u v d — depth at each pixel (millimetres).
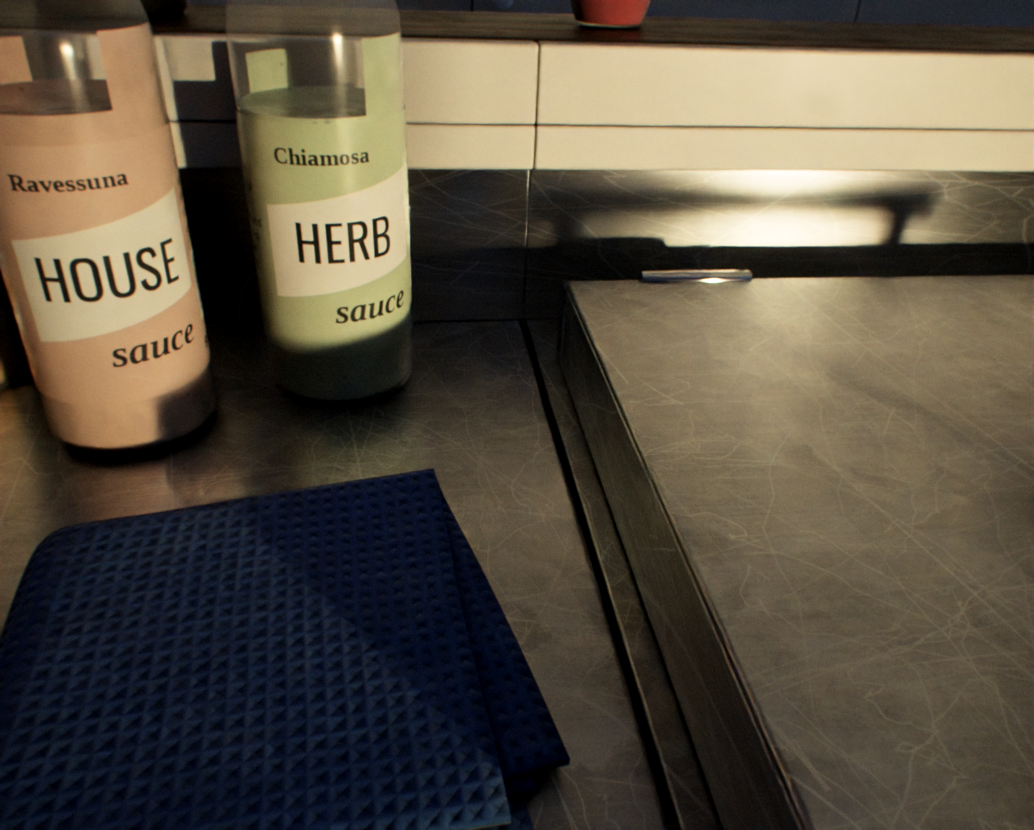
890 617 239
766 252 518
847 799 189
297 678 263
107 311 342
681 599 266
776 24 531
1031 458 313
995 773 196
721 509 279
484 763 239
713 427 323
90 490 360
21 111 319
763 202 500
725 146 464
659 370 361
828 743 202
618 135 453
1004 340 400
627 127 452
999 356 385
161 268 350
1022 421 336
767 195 498
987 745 203
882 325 409
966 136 478
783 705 211
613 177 481
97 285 335
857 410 338
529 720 256
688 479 293
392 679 264
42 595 289
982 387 359
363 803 227
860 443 317
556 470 385
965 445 319
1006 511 284
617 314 409
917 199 512
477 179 472
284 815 223
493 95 435
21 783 227
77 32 401
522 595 315
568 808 242
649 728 267
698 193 492
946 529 274
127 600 289
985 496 291
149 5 434
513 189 478
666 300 426
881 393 351
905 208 514
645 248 506
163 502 354
